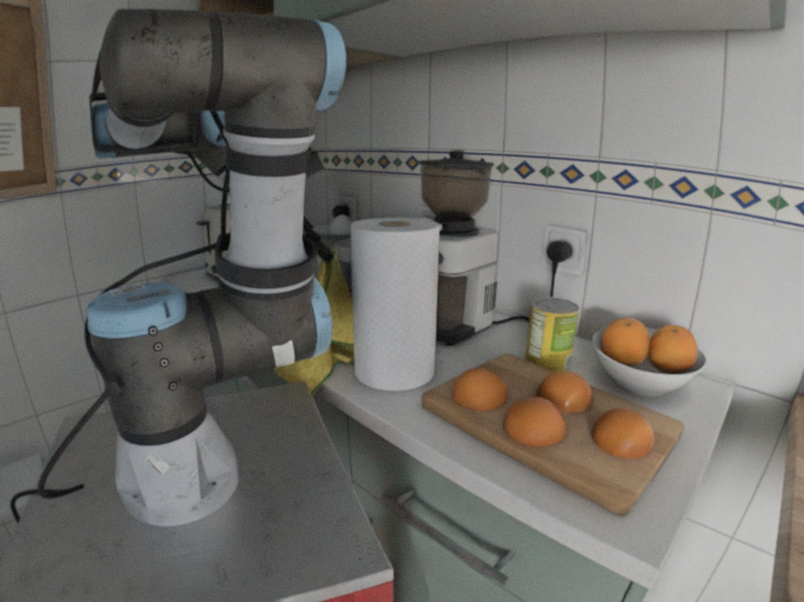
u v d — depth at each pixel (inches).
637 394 24.42
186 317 14.09
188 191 46.53
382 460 24.46
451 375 26.91
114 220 41.37
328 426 27.98
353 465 26.94
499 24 26.25
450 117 36.33
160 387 13.48
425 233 22.82
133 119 12.01
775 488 23.60
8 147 31.60
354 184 47.09
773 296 22.27
